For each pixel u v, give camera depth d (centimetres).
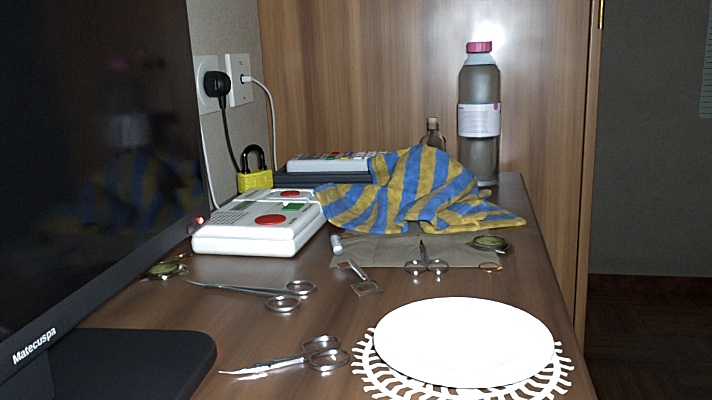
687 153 210.2
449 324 41.7
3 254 28.4
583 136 95.5
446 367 36.2
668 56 203.4
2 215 28.3
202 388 37.3
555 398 34.4
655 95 207.4
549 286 50.0
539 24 91.5
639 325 200.2
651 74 205.9
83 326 46.8
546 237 100.0
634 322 202.4
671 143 210.4
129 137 40.2
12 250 29.0
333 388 36.6
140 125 41.7
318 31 99.0
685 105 206.3
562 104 93.9
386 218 67.5
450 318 42.3
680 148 210.2
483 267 54.9
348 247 61.9
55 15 32.5
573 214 98.0
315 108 102.6
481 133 82.1
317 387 36.8
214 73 78.7
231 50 89.7
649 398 160.0
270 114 104.6
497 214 70.0
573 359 38.5
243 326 45.4
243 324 45.8
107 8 37.7
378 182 79.3
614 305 215.9
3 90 28.5
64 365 38.6
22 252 29.7
